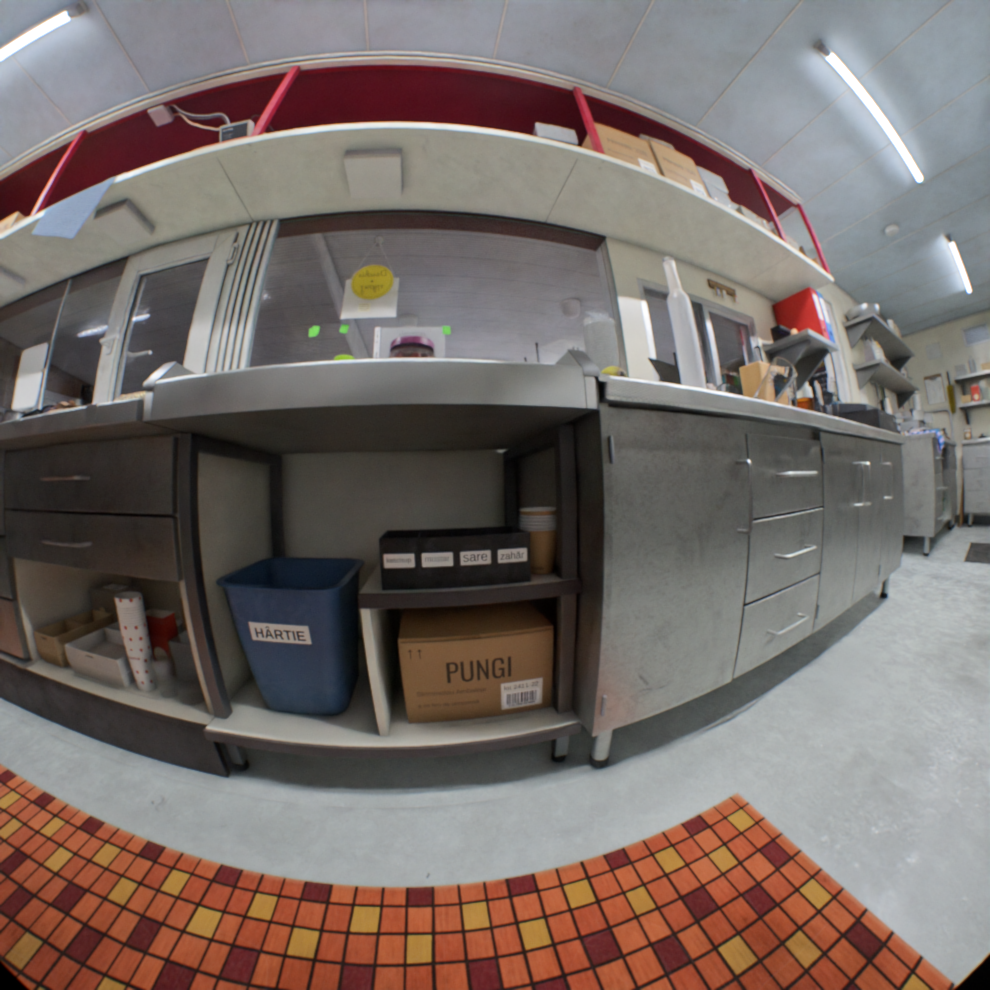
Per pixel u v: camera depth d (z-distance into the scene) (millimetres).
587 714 520
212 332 880
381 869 298
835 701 488
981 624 386
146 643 461
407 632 590
